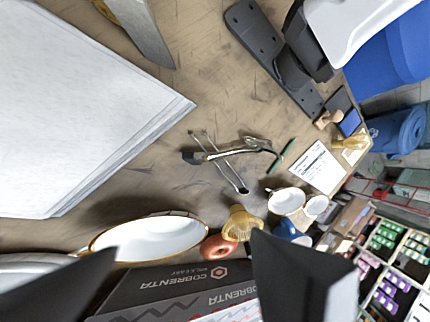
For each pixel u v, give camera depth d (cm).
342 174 46.4
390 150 125.8
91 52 11.5
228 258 30.3
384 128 115.9
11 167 11.2
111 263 5.1
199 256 25.9
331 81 30.2
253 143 22.0
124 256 15.7
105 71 12.2
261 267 6.7
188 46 15.9
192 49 16.1
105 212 16.5
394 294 182.7
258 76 21.3
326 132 35.1
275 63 20.7
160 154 17.7
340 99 33.6
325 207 39.3
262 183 28.7
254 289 25.2
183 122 17.9
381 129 118.2
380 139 122.5
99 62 11.9
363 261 208.9
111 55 12.2
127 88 13.3
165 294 18.6
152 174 17.9
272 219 34.3
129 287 17.7
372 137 127.4
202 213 23.5
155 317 15.8
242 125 22.4
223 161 22.6
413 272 192.0
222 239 23.8
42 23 10.0
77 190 13.7
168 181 19.1
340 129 36.6
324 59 15.3
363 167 214.9
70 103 11.8
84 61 11.5
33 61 10.3
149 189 18.2
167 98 15.1
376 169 251.2
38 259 13.6
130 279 18.6
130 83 13.3
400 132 103.1
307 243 33.3
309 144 32.9
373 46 31.6
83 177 13.6
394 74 37.4
